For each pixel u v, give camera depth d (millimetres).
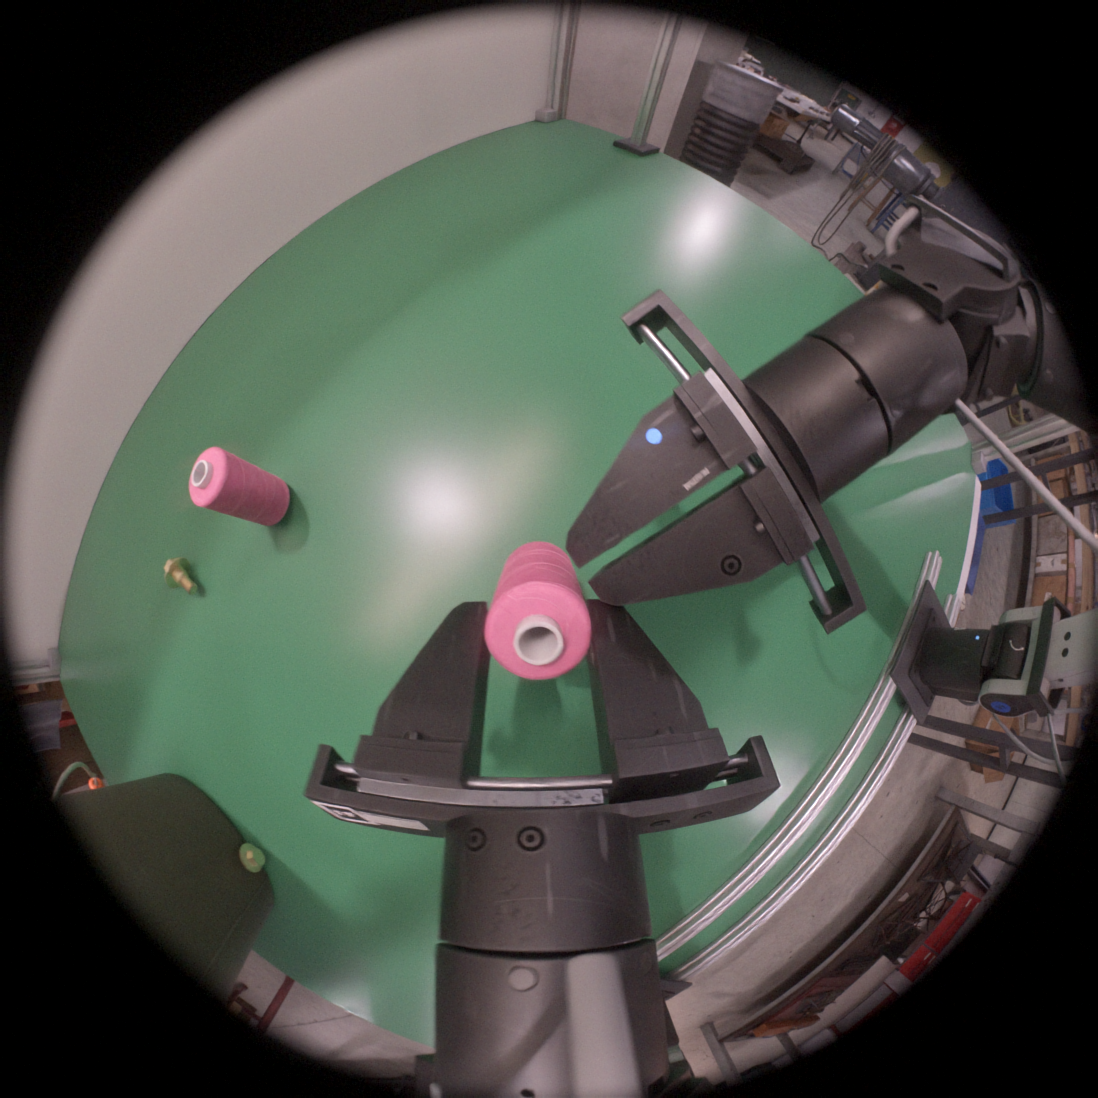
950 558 315
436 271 292
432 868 241
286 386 270
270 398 268
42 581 151
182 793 192
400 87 163
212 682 239
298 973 190
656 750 96
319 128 158
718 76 420
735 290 317
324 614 257
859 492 304
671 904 250
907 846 1024
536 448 281
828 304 333
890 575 299
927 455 325
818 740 276
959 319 57
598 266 305
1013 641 145
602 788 99
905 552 305
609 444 285
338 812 87
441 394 279
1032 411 1750
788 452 112
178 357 262
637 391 292
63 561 192
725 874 257
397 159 289
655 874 254
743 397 113
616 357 294
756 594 283
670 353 124
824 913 958
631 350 296
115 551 234
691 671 274
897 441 89
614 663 133
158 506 247
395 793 88
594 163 332
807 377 93
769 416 110
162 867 98
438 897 237
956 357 62
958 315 56
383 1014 193
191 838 154
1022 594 1289
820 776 270
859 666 287
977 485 344
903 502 311
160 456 251
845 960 718
